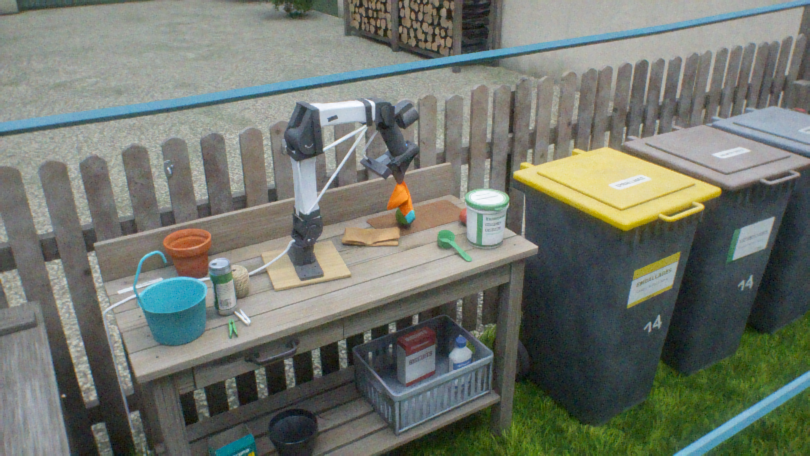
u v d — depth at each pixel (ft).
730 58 10.534
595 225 6.937
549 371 8.353
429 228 7.133
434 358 7.765
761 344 9.635
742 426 0.668
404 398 6.774
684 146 8.377
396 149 6.421
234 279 5.774
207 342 5.303
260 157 6.896
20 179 5.771
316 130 5.752
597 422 8.023
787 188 8.025
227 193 6.853
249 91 0.650
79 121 0.578
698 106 10.498
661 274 7.416
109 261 6.091
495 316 9.804
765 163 7.900
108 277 6.142
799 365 9.186
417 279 6.180
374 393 7.212
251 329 5.465
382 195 7.444
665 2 18.849
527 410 8.375
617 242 6.776
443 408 7.221
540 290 8.042
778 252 9.204
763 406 0.688
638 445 7.860
